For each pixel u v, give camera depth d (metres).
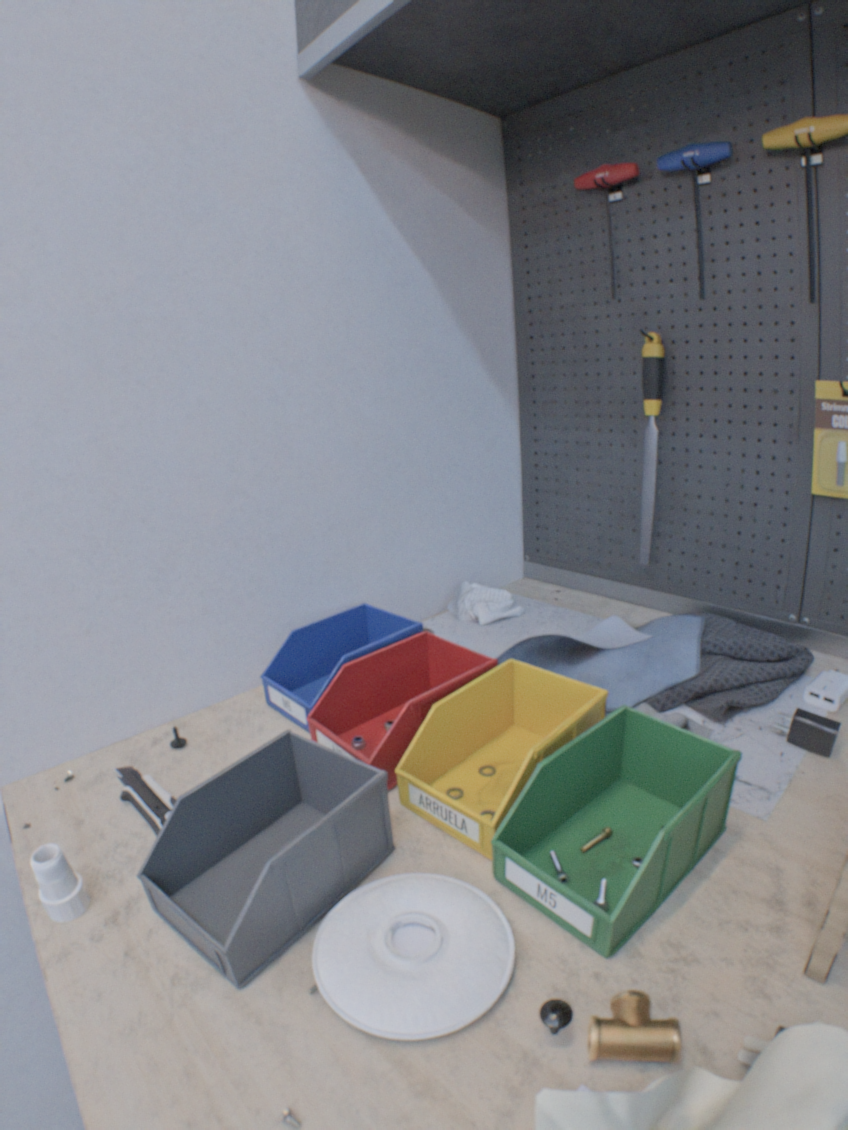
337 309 0.699
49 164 0.452
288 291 0.651
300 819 0.477
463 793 0.494
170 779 0.542
